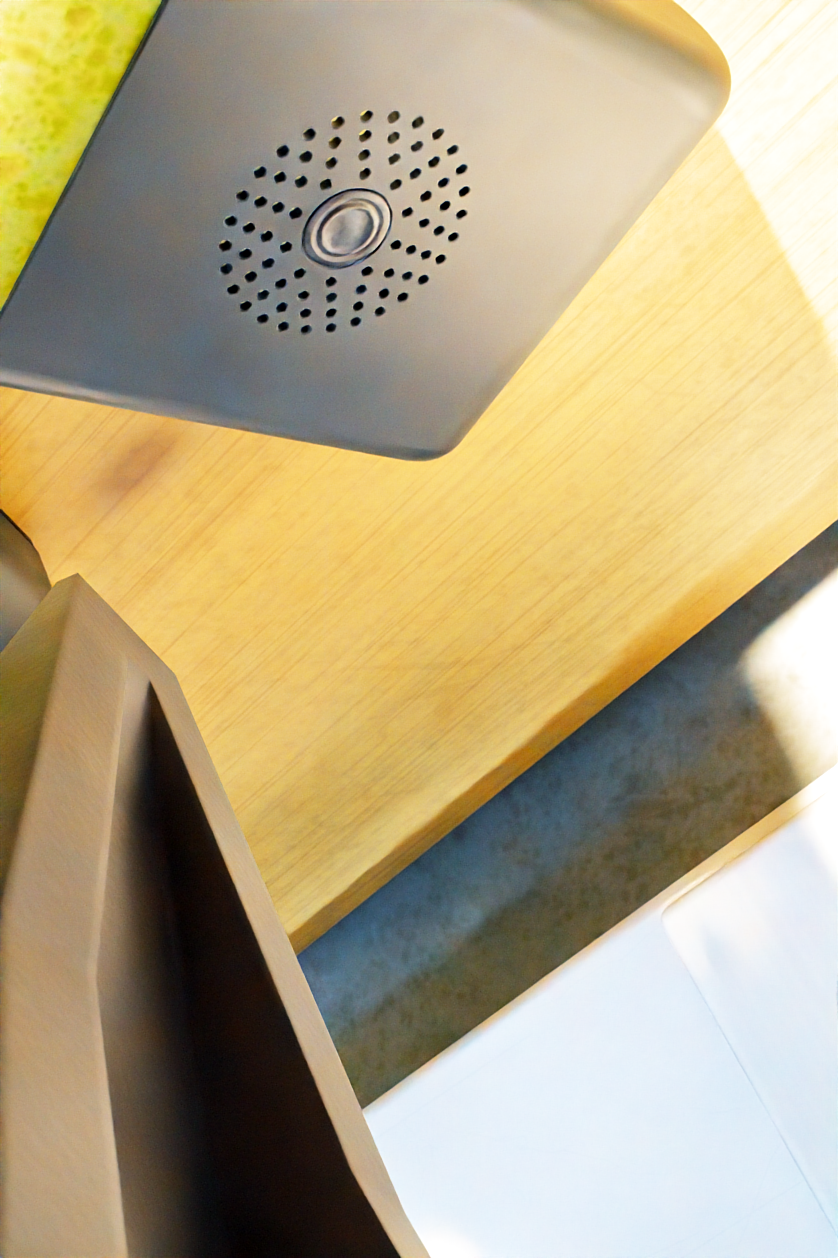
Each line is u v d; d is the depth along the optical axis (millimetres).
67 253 145
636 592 300
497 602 280
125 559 223
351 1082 383
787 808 248
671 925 246
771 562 314
